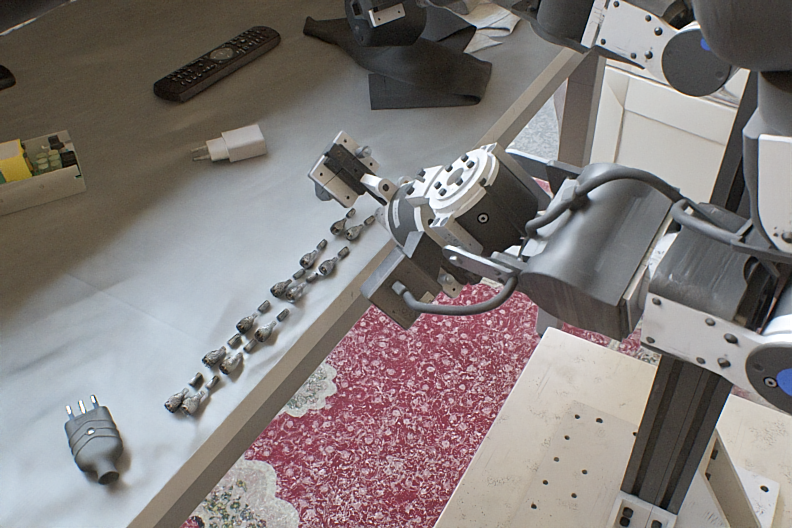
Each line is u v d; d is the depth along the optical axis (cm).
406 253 54.1
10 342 64.8
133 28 108.5
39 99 94.8
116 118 90.7
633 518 79.7
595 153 194.4
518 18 103.8
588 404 96.8
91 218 76.8
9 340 65.0
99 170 83.0
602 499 86.0
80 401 58.6
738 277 41.0
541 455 91.7
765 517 83.6
